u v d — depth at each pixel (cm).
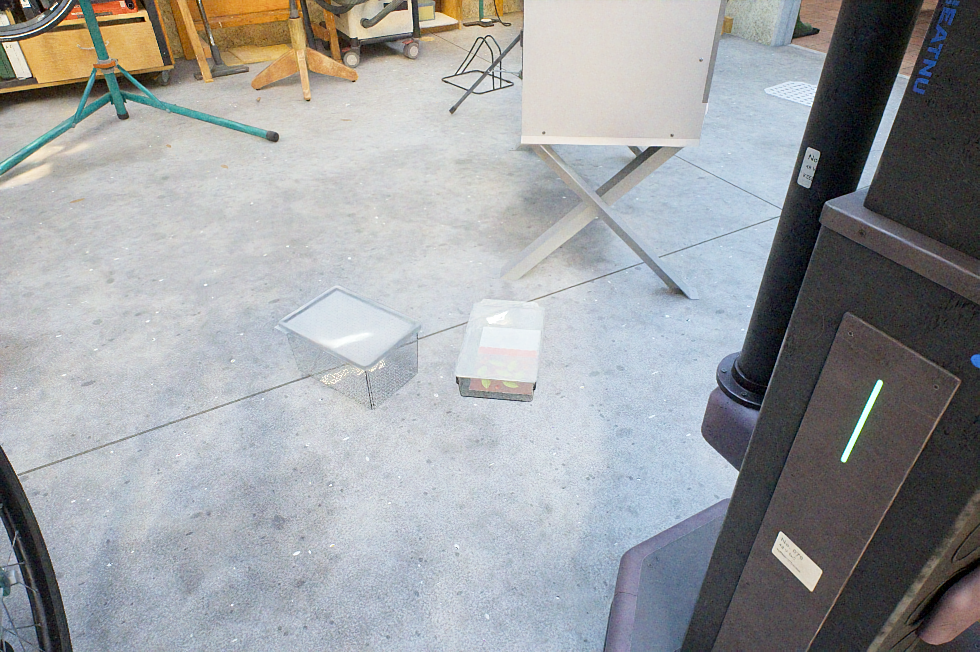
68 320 188.3
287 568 124.7
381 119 316.0
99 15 325.2
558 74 157.6
